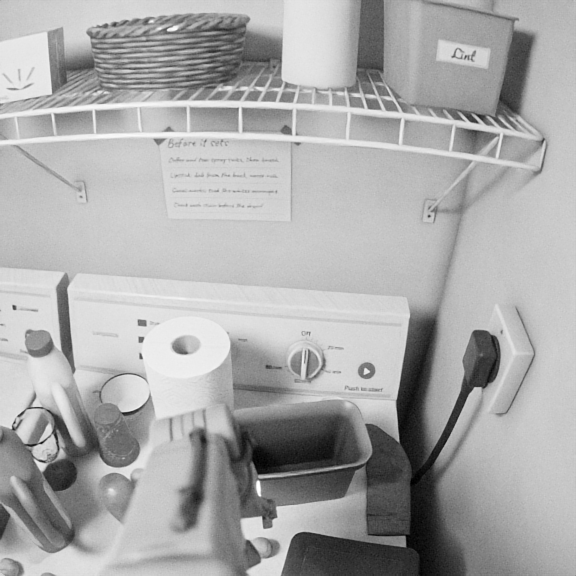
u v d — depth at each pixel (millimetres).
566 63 471
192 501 239
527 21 567
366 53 789
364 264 1048
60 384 717
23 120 903
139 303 942
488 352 612
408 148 576
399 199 952
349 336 928
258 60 815
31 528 590
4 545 637
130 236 1057
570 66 462
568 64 466
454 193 930
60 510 638
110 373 990
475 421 771
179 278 1112
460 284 939
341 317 919
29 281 958
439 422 990
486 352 612
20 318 974
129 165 956
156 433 395
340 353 938
